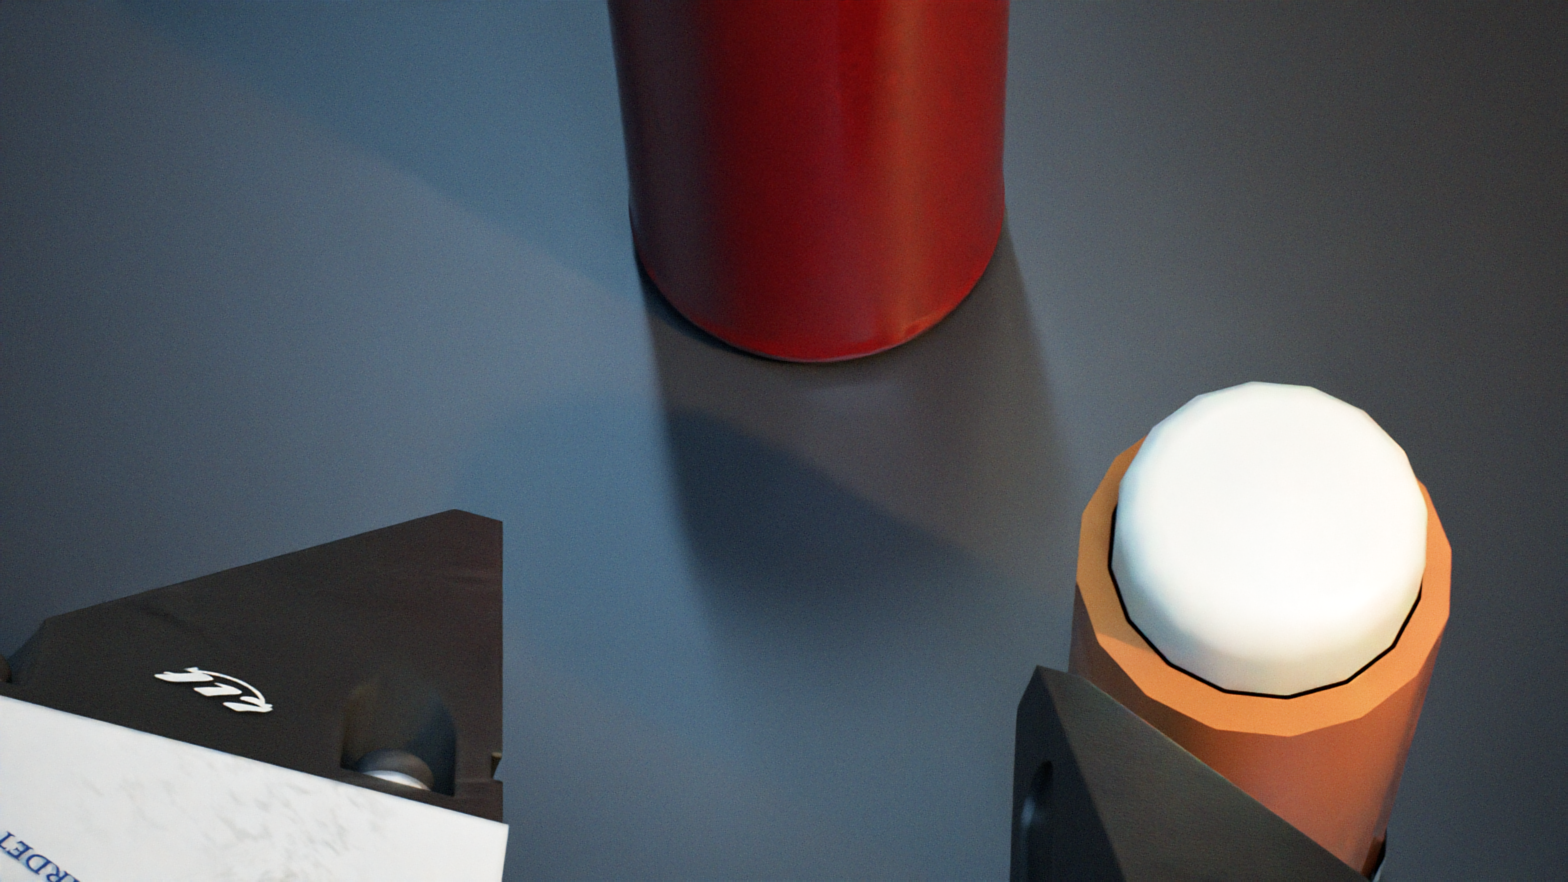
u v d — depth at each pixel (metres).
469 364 0.466
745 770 0.437
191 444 0.462
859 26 0.400
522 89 0.487
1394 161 0.478
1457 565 0.448
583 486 0.457
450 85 0.488
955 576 0.449
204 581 0.256
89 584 0.452
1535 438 0.457
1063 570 0.449
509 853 0.433
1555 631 0.443
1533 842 0.430
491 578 0.276
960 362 0.464
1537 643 0.443
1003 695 0.441
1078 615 0.369
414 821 0.224
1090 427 0.459
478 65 0.489
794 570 0.450
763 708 0.441
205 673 0.239
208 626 0.248
